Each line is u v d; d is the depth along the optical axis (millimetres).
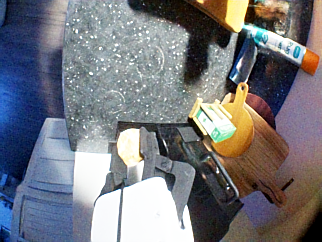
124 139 148
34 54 743
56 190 450
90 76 203
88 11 152
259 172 228
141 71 236
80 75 194
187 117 365
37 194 358
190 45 245
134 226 54
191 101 334
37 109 973
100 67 203
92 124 254
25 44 658
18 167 1189
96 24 166
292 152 163
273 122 239
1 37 475
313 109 120
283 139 188
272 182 177
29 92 855
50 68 873
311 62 107
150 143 131
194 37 238
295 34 175
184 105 331
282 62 231
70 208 402
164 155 250
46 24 692
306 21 125
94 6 151
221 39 266
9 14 448
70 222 336
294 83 194
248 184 248
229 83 372
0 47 502
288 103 210
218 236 96
